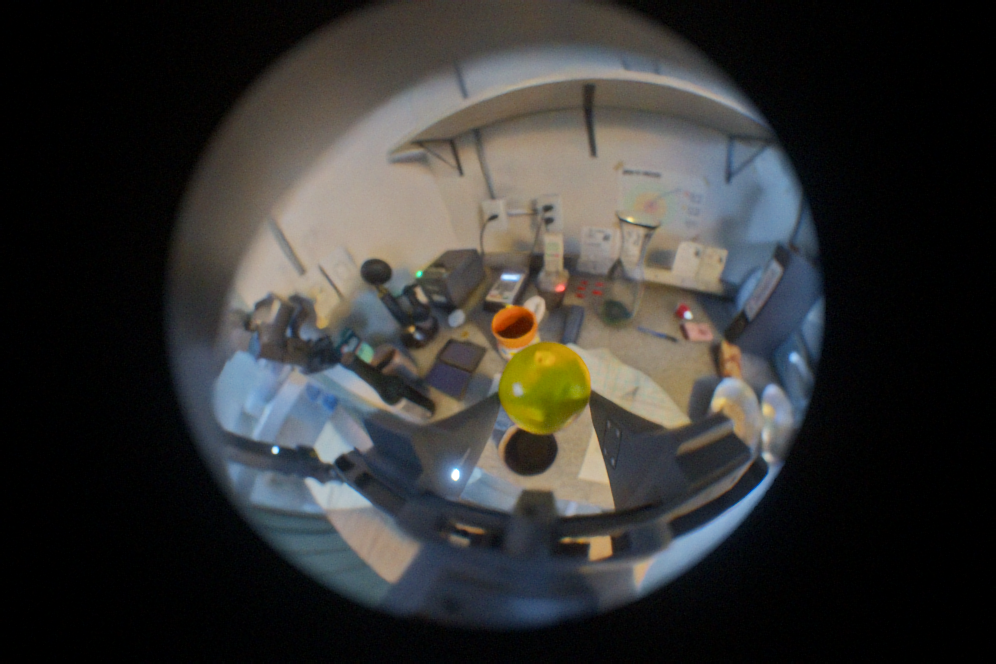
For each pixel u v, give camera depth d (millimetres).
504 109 253
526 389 80
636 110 172
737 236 187
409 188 503
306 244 267
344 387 390
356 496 177
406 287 378
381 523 136
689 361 237
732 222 180
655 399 209
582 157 351
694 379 206
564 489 171
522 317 376
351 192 335
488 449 255
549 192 475
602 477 166
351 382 416
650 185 303
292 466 106
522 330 415
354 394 419
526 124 336
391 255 512
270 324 132
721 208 189
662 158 230
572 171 395
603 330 379
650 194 321
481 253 670
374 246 450
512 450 235
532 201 522
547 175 437
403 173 461
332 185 279
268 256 182
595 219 469
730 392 125
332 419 344
